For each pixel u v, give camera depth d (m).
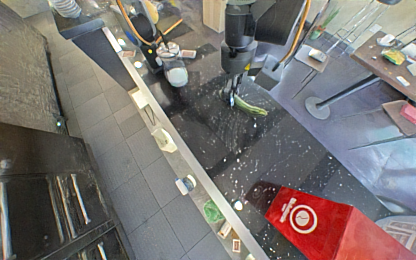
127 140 1.242
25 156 0.636
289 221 0.188
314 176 0.281
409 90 0.637
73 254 0.566
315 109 1.405
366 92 1.579
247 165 0.289
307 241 0.144
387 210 0.253
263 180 0.277
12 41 1.205
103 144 1.219
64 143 0.904
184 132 0.317
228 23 0.152
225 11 0.147
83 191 0.807
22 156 0.623
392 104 0.955
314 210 0.165
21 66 1.132
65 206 0.659
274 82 0.196
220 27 1.898
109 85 1.515
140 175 1.117
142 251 0.899
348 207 0.132
